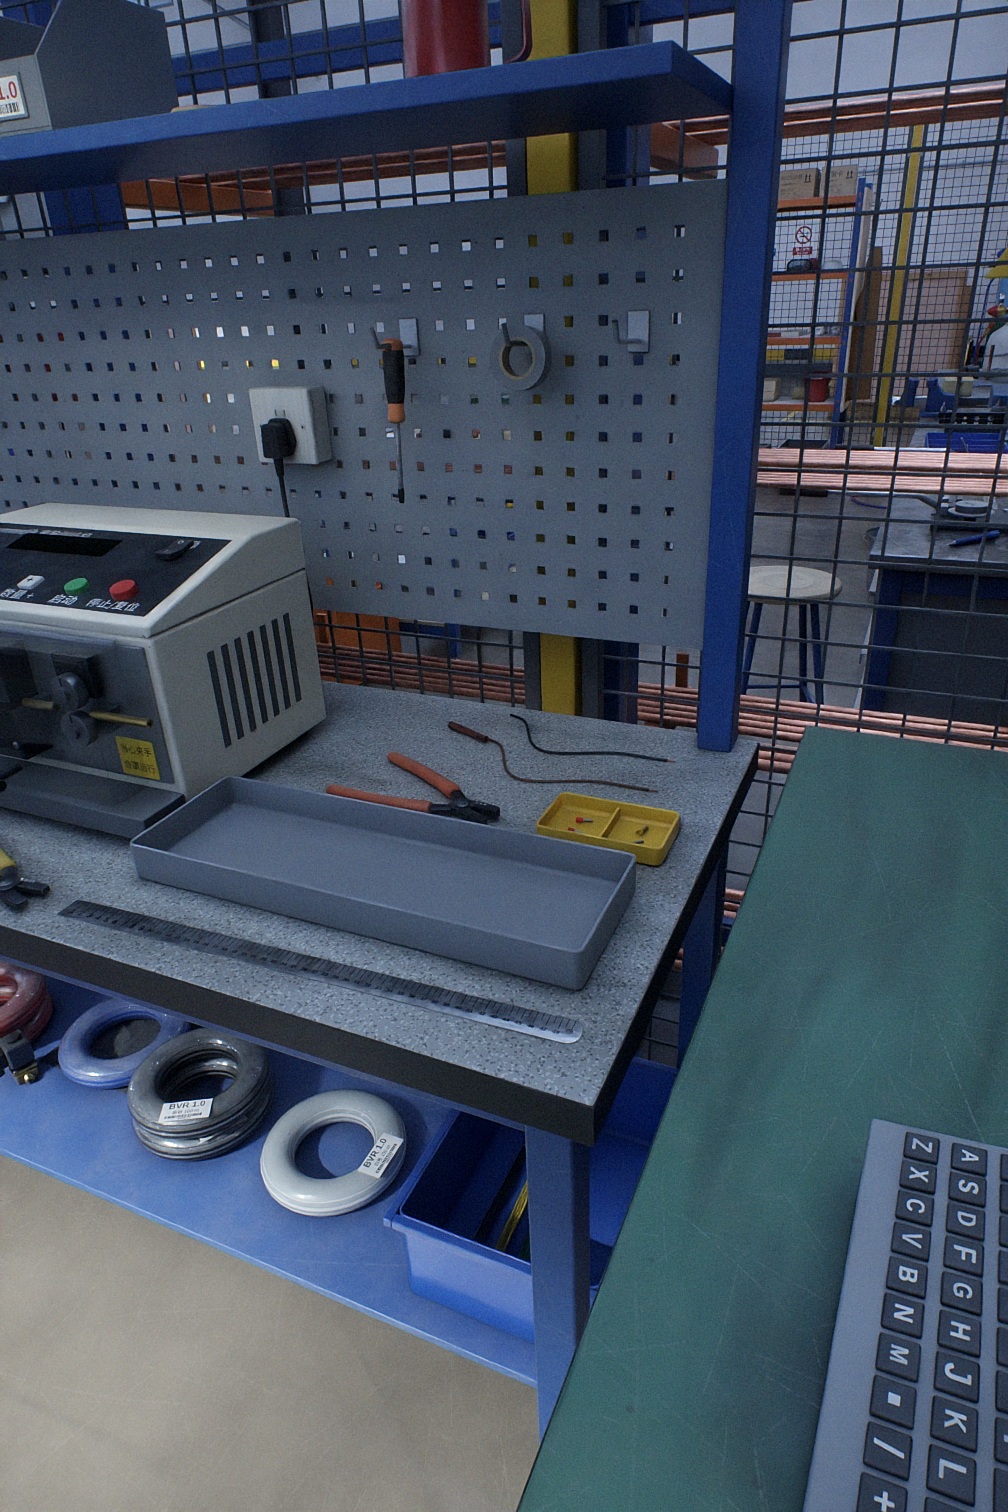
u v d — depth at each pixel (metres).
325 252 1.044
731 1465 0.418
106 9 0.927
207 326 1.145
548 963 0.731
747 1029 0.661
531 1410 1.204
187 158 0.958
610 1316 0.481
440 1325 1.142
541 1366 0.840
